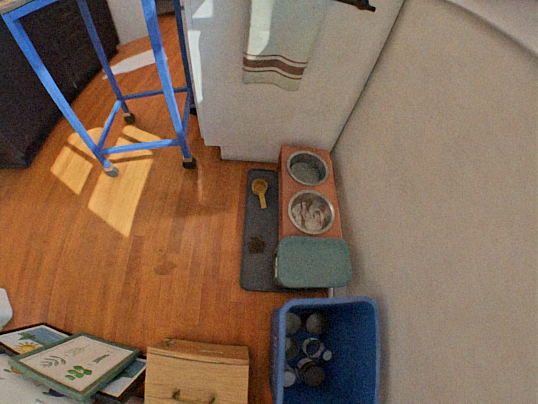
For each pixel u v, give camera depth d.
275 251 0.821
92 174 0.963
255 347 0.684
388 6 0.372
